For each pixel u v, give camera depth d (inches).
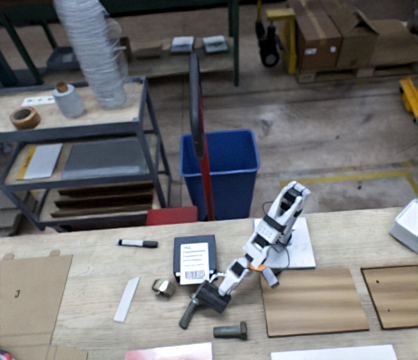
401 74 110.92
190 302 33.06
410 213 36.00
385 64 107.58
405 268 33.97
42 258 38.57
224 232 39.12
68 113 51.55
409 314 31.04
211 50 113.83
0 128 53.14
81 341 32.31
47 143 69.43
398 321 30.71
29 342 32.52
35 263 38.21
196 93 33.53
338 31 103.27
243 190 67.65
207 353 30.14
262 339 31.17
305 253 35.88
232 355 30.48
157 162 63.64
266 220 29.99
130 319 33.33
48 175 62.56
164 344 31.55
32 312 34.46
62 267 37.61
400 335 30.49
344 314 31.48
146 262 37.34
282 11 108.08
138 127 51.18
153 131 68.67
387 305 31.72
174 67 111.09
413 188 80.57
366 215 39.17
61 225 73.20
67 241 39.97
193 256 34.16
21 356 31.73
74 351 31.65
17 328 33.50
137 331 32.52
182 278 32.68
